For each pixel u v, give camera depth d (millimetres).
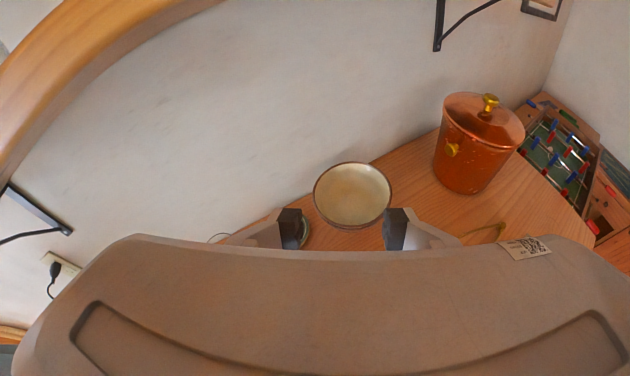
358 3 235
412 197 444
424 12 279
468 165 346
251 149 342
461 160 352
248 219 464
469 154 328
